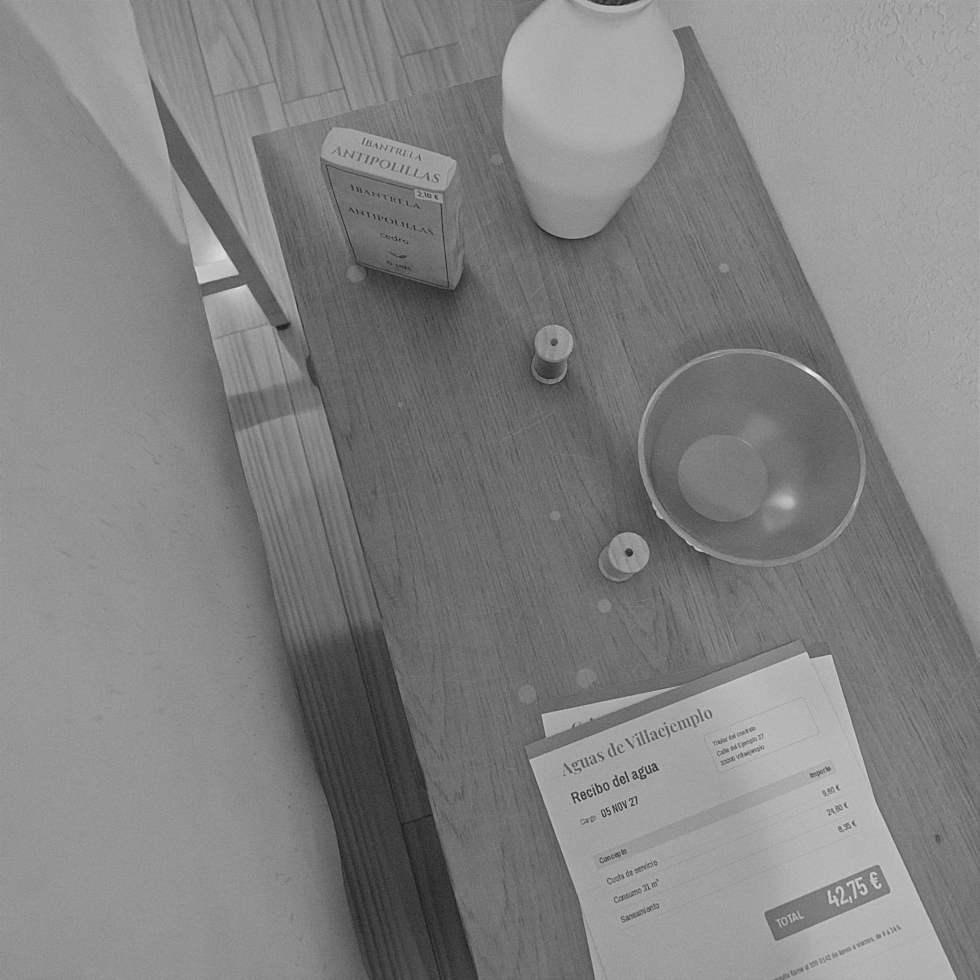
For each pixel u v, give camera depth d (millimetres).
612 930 461
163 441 479
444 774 484
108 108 603
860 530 525
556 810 478
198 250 1519
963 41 393
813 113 530
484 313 565
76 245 438
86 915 260
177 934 312
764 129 595
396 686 1311
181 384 568
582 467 535
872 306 529
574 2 392
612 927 462
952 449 492
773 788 482
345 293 568
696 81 617
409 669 500
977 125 400
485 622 508
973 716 495
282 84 1618
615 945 459
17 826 241
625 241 580
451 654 503
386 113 608
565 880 469
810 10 502
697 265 575
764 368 493
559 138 447
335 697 1306
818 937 461
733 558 450
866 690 499
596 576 516
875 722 494
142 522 405
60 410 350
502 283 571
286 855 470
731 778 483
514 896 467
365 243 538
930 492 526
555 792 481
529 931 462
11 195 373
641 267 575
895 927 462
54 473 326
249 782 456
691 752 487
